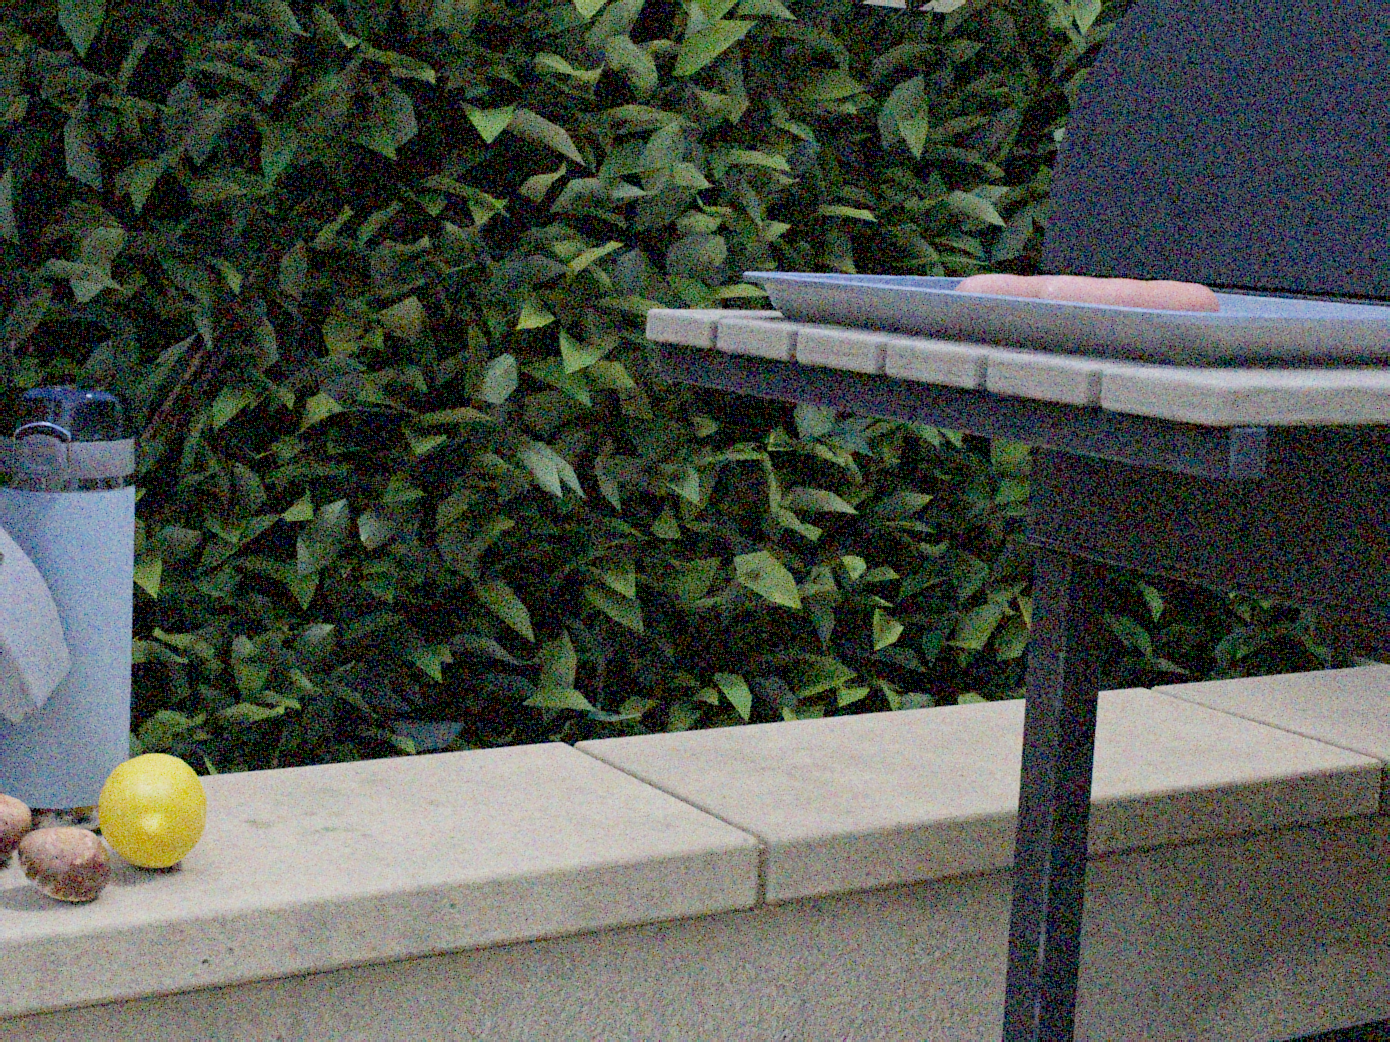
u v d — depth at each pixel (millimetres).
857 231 1937
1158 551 1206
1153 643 2137
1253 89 1136
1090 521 1253
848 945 1430
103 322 1634
